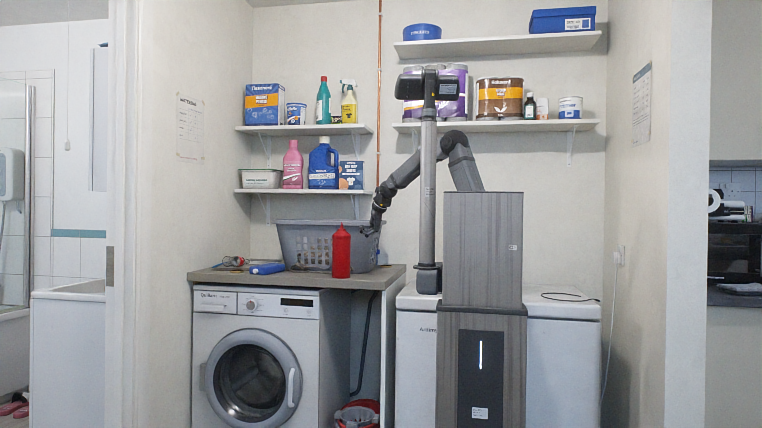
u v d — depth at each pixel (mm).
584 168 2394
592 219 2388
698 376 1576
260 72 2735
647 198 1784
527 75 2447
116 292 1810
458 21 2514
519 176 2456
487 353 1418
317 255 2182
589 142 2389
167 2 1984
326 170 2480
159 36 1937
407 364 1960
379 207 1937
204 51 2259
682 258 1584
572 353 1834
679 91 1584
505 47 2357
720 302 1722
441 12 2532
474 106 2499
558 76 2417
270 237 2726
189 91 2146
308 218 2681
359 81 2620
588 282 2392
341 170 2441
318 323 2047
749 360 1739
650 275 1742
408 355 1959
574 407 1833
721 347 1757
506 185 2469
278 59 2713
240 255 2637
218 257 2410
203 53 2251
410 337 1957
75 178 2980
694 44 1575
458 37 2515
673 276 1590
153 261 1922
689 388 1581
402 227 2576
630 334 1953
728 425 1753
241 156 2631
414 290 2094
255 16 2740
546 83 2429
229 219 2513
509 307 1423
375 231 2012
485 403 1419
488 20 2484
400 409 1966
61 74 2998
